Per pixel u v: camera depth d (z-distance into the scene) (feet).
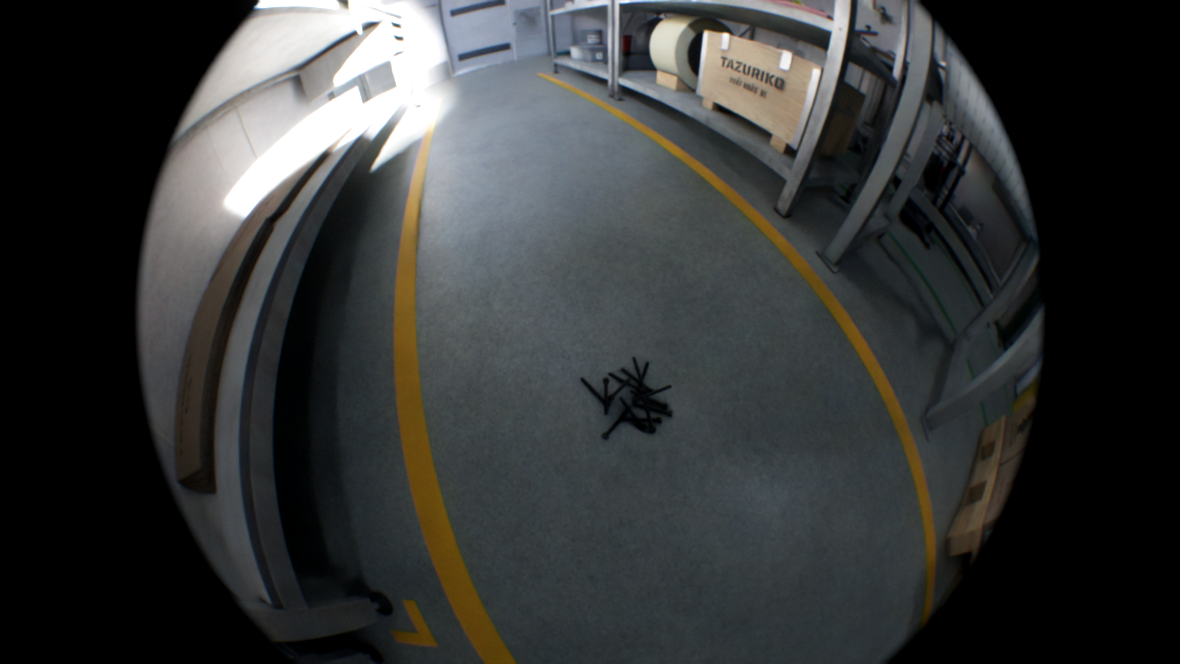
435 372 1.283
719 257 1.647
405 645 0.458
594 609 0.712
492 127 3.024
